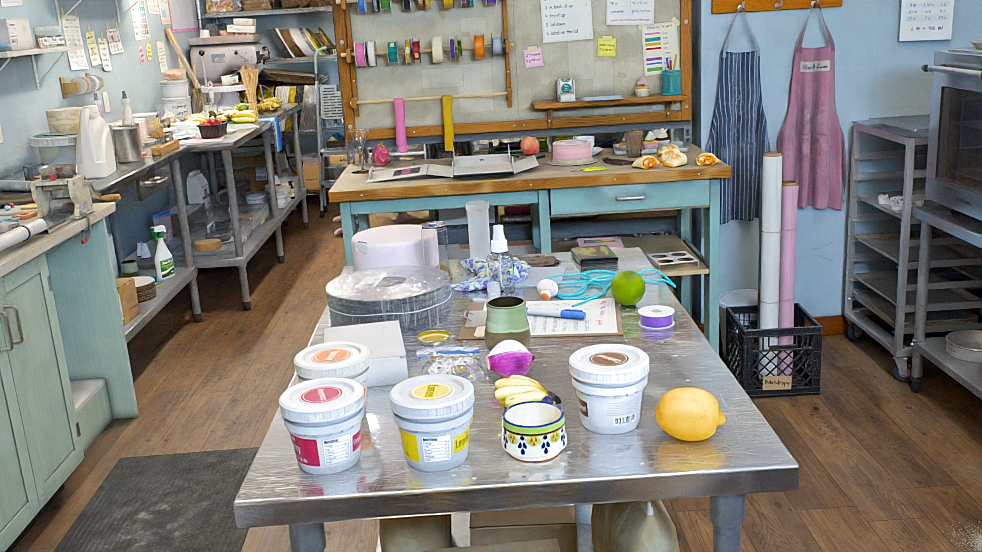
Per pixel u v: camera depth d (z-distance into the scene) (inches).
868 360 155.25
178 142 186.57
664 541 59.39
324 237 264.91
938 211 132.45
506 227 164.43
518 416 53.91
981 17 153.97
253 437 140.13
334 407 50.13
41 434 115.87
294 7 291.69
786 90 156.09
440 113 157.81
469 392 50.97
